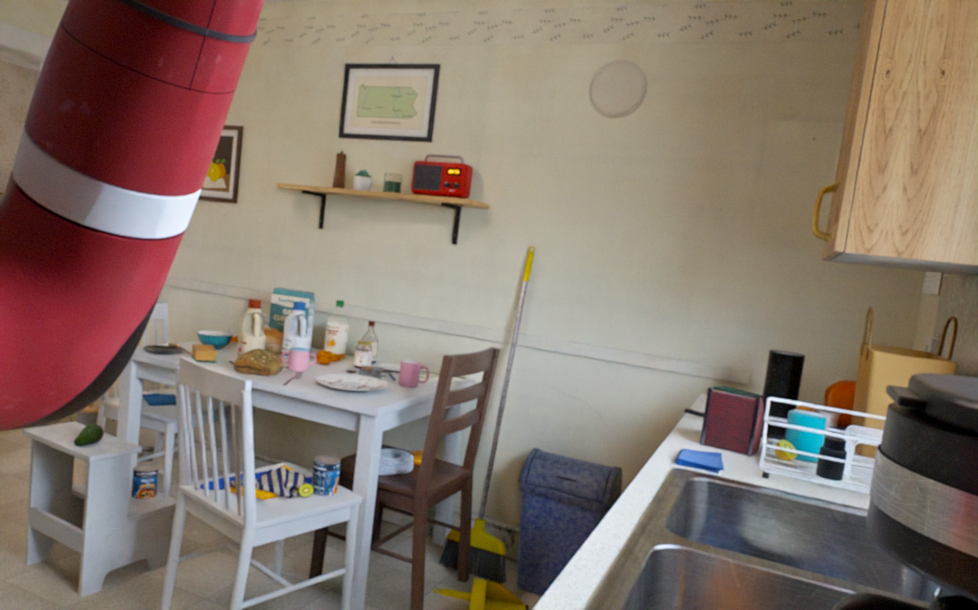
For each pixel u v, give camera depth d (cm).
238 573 203.2
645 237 280.0
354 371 292.5
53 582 244.5
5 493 313.0
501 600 267.9
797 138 256.5
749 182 263.7
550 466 275.4
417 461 274.2
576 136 289.6
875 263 182.8
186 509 225.6
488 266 307.8
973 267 150.4
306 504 222.6
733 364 268.5
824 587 95.6
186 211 46.4
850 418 204.6
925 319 230.9
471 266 311.1
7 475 333.5
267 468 251.6
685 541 105.3
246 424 197.1
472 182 309.3
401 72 320.3
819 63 252.7
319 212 342.6
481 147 306.9
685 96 271.7
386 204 327.3
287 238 351.0
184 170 43.6
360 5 328.7
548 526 271.9
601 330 288.6
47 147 40.6
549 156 294.6
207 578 259.6
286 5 345.6
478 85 306.3
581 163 289.2
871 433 155.7
